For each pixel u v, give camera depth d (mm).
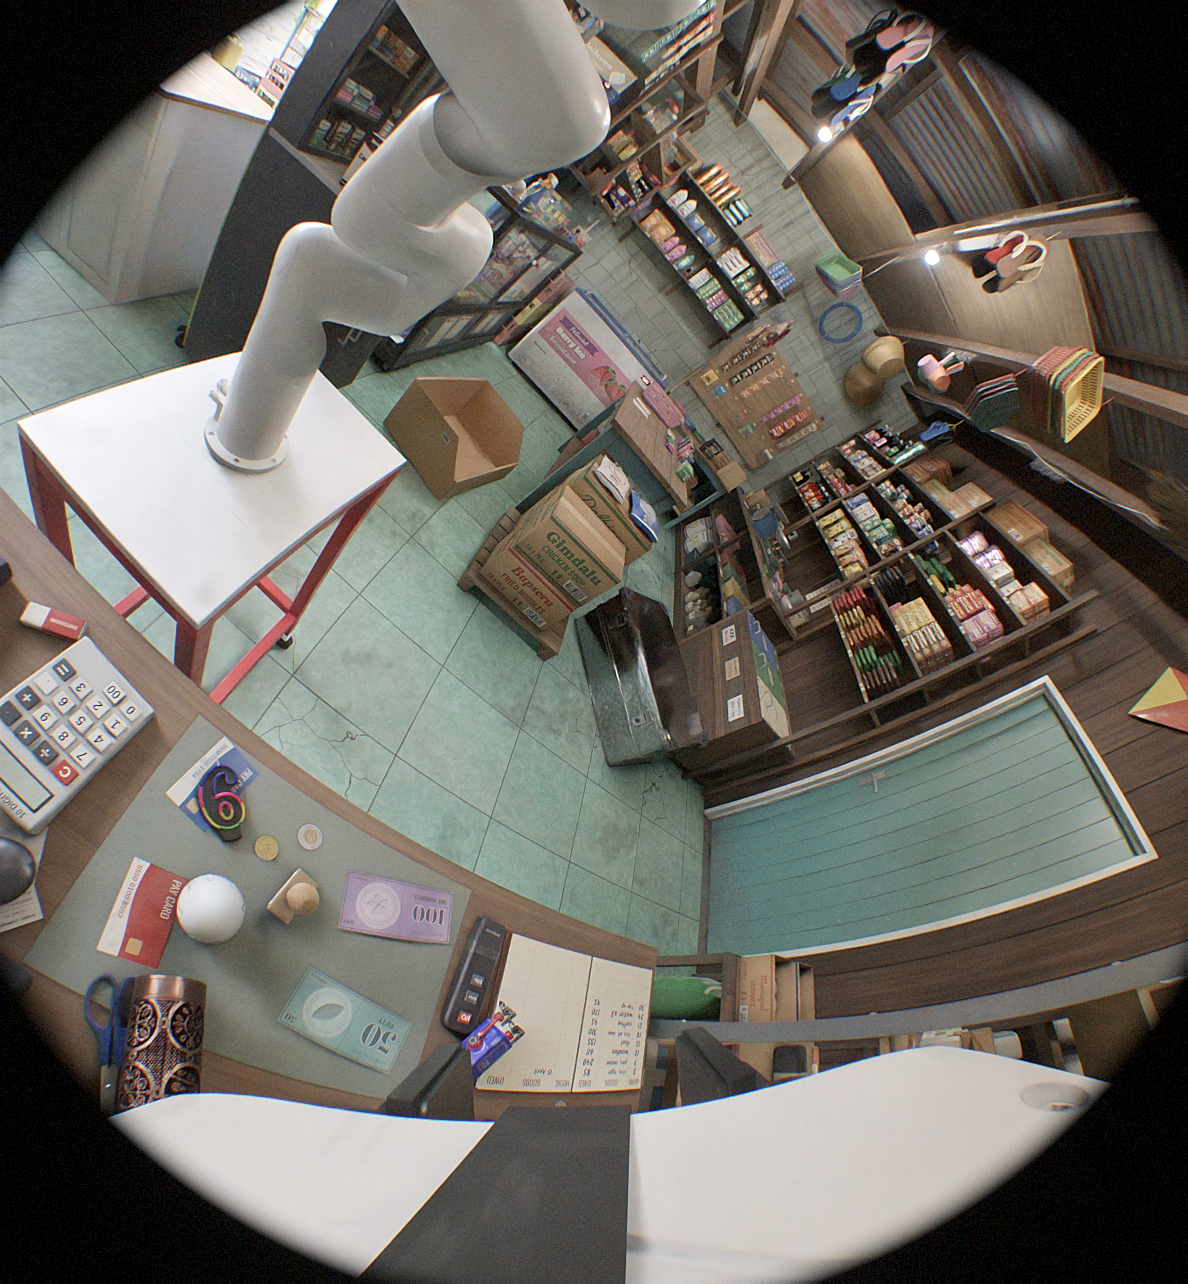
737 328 3227
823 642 2707
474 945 440
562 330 3008
